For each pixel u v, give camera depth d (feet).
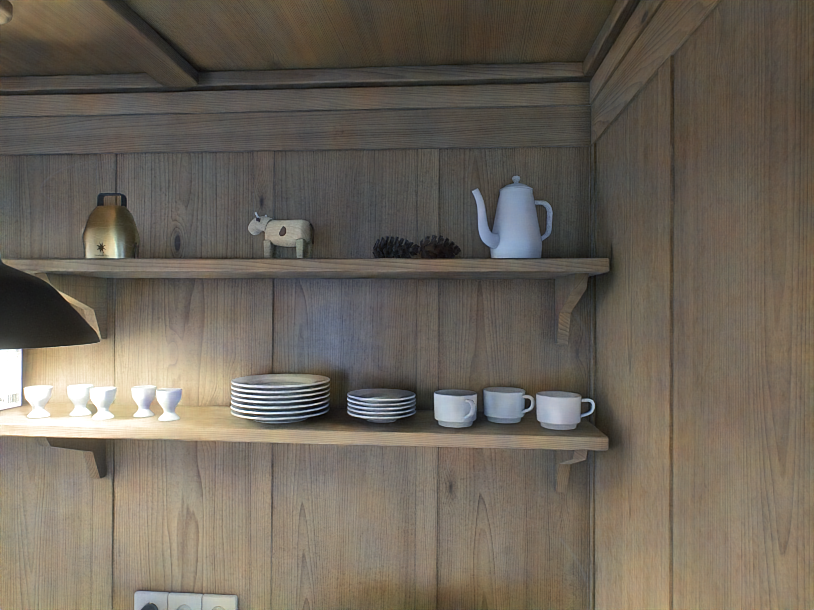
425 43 3.801
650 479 2.922
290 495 4.284
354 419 3.809
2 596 4.450
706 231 2.299
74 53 3.982
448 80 4.136
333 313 4.269
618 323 3.488
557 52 3.923
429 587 4.182
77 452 4.412
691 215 2.443
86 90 4.362
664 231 2.701
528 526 4.149
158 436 3.537
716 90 2.219
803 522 1.662
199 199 4.353
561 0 3.263
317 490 4.268
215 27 3.601
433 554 4.182
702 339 2.330
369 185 4.255
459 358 4.195
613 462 3.578
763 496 1.873
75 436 3.578
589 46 3.831
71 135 4.411
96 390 3.725
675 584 2.593
